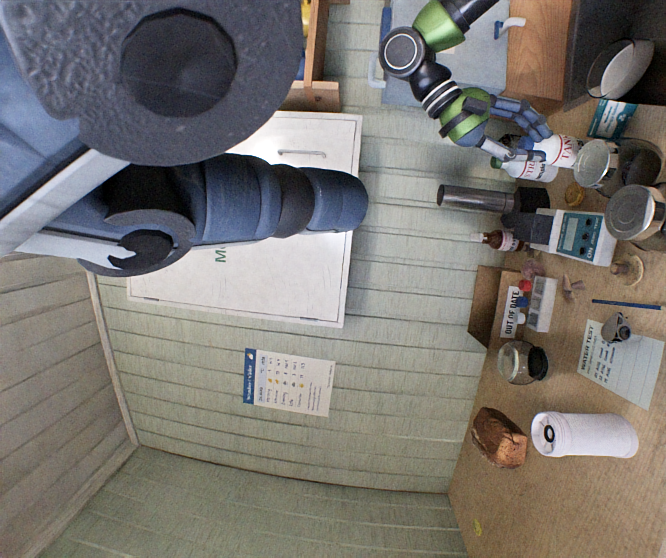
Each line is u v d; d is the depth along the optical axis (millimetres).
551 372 554
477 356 881
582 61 528
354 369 927
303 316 722
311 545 773
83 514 751
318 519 871
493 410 713
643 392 351
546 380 569
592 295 473
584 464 428
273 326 930
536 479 538
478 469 787
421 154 803
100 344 1001
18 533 628
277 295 719
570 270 539
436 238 840
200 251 721
